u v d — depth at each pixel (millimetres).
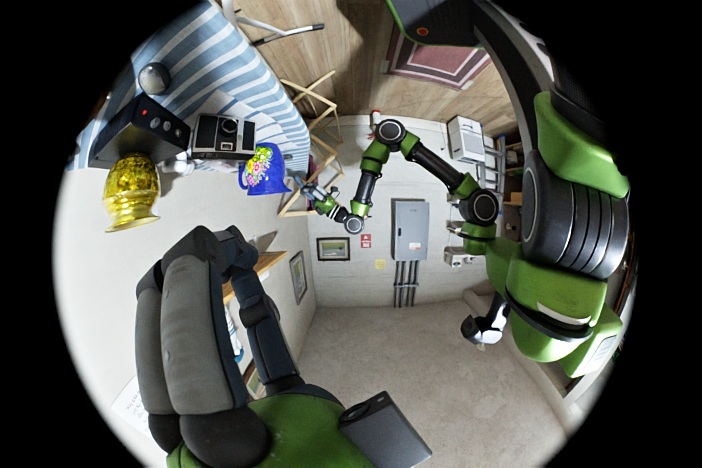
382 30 287
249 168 294
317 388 60
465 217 456
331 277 1906
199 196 396
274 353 69
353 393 896
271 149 298
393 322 1657
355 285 1916
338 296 1971
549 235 61
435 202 1593
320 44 410
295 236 1374
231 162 348
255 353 69
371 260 1820
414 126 1360
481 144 1095
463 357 1018
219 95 103
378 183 1587
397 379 975
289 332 1127
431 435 482
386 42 381
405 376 989
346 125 1422
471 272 1784
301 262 1499
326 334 1537
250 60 69
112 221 59
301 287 1468
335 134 1460
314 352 1301
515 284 104
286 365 67
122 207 67
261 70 91
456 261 1576
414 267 1813
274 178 321
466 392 696
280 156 320
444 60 410
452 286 1853
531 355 71
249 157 219
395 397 825
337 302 1996
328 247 1801
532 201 78
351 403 816
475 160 1199
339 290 1947
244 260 80
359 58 550
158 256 252
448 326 1447
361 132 1438
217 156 175
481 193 364
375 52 482
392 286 1894
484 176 1298
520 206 1179
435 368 998
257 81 106
